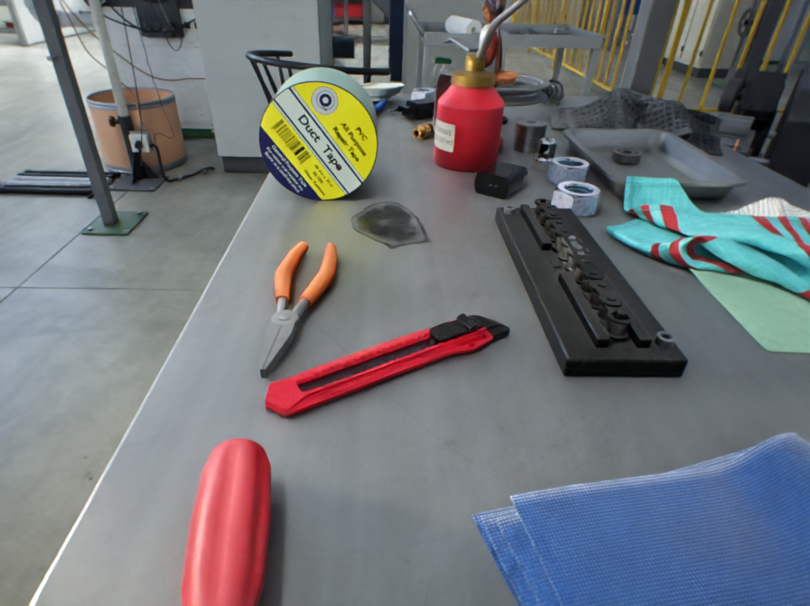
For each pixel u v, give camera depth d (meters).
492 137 0.578
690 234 0.442
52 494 1.163
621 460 0.248
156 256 2.102
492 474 0.240
